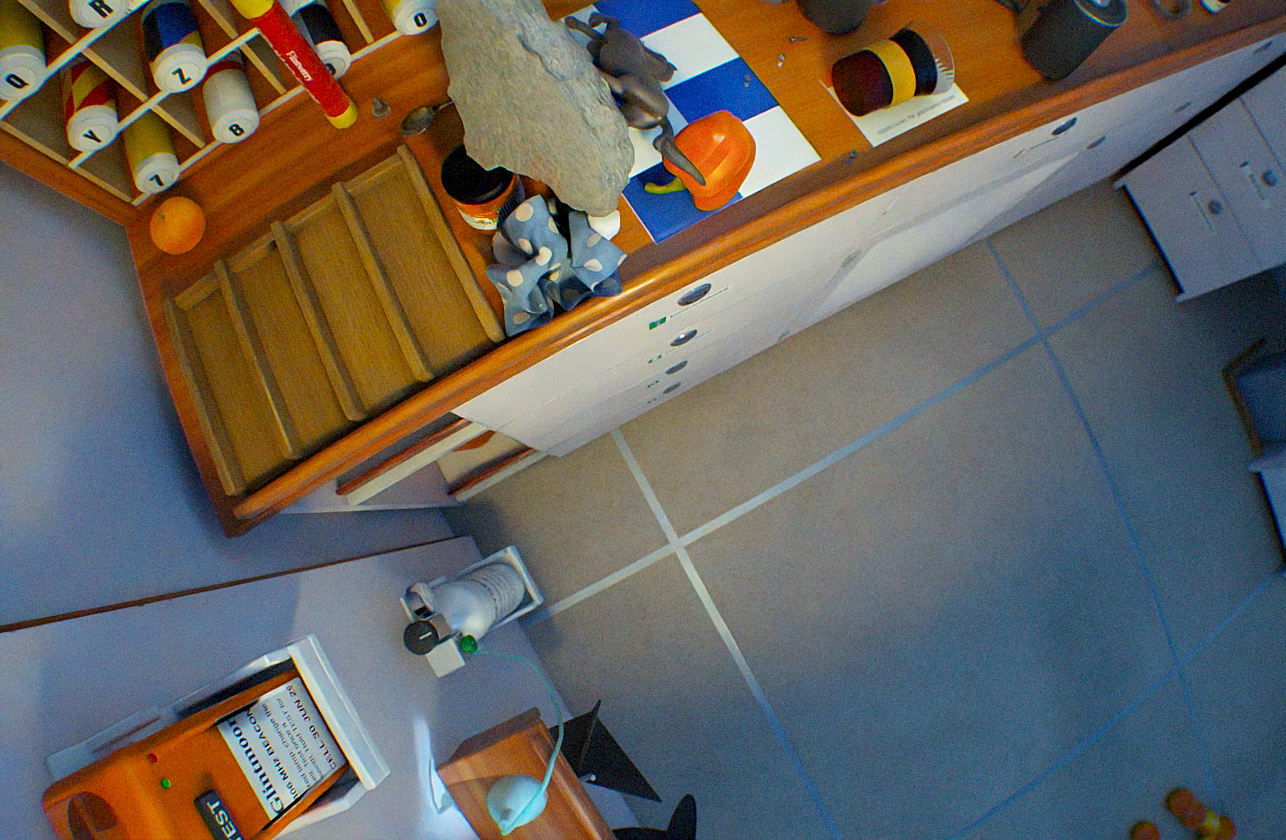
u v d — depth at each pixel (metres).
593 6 0.592
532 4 0.400
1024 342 1.489
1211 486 1.471
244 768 0.313
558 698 1.403
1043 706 1.432
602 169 0.456
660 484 1.462
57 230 0.505
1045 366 1.487
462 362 0.556
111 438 0.498
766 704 1.431
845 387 1.479
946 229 1.064
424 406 0.539
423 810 0.643
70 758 0.274
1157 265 1.509
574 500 1.458
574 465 1.463
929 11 0.598
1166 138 1.414
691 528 1.456
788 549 1.455
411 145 0.582
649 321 0.678
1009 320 1.493
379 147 0.581
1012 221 1.407
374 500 0.933
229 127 0.523
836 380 1.480
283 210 0.577
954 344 1.488
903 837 1.410
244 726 0.334
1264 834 1.401
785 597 1.448
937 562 1.455
